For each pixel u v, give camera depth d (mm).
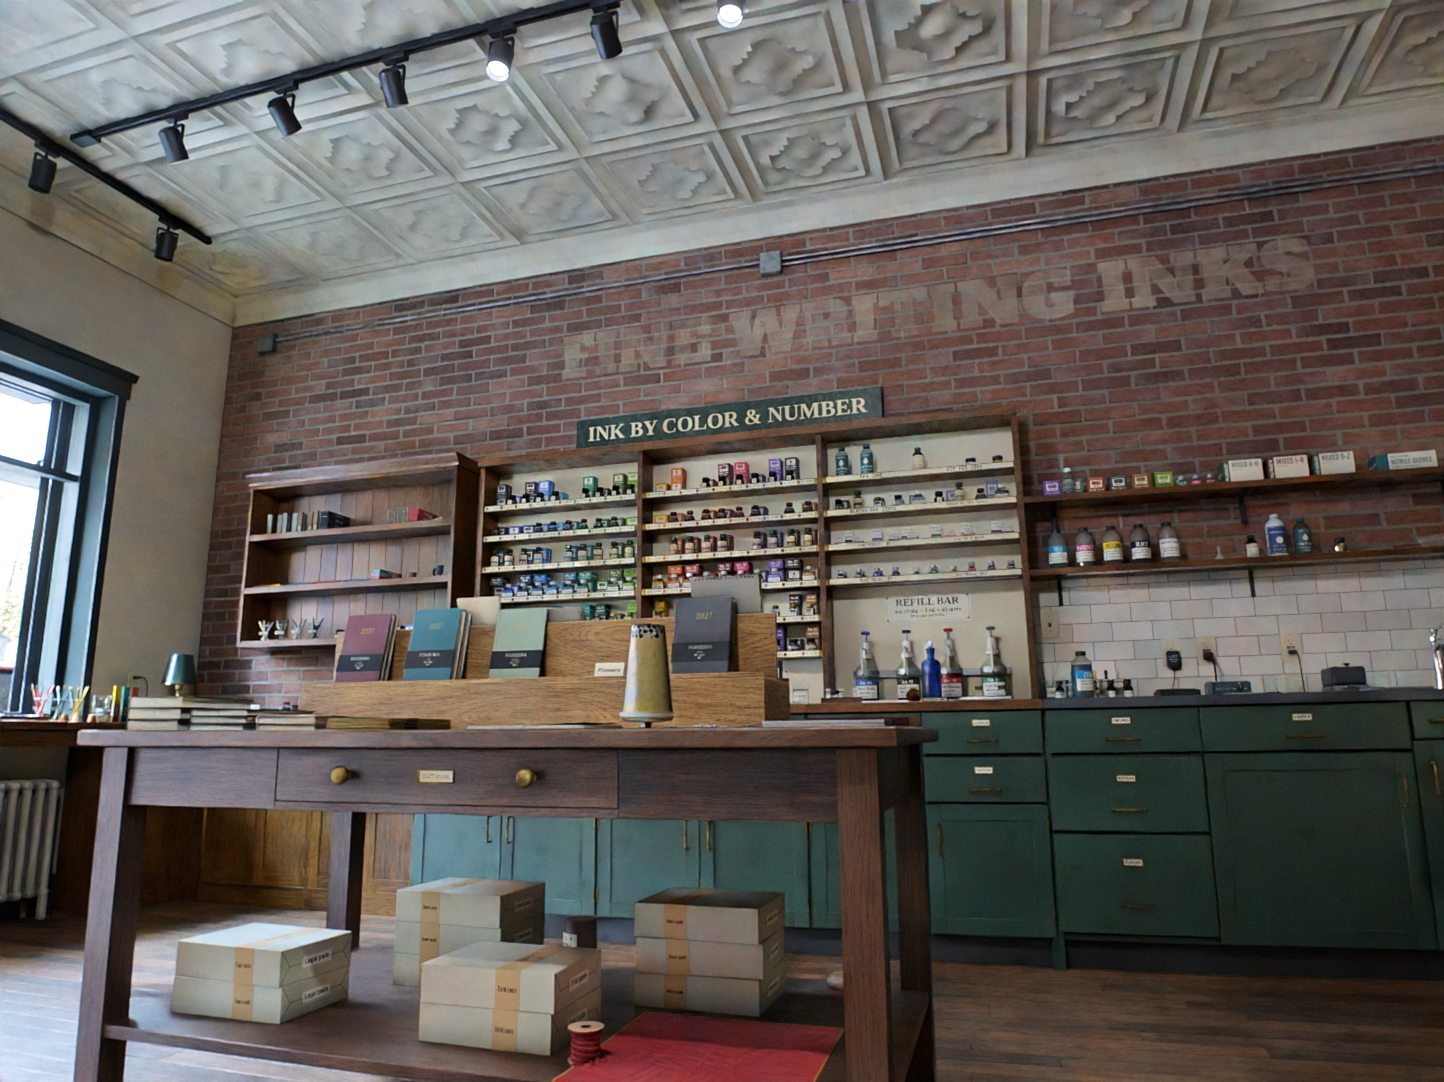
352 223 4697
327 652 4936
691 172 4325
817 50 3537
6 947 3468
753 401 4437
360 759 1775
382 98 3760
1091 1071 2181
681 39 3475
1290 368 3815
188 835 4631
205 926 3919
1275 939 2942
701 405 4572
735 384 4537
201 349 5348
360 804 1756
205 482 5317
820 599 4178
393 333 5214
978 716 3343
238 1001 1880
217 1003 1893
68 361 4523
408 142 4070
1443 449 3592
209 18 3325
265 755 1840
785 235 4617
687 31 3440
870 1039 1407
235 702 2110
